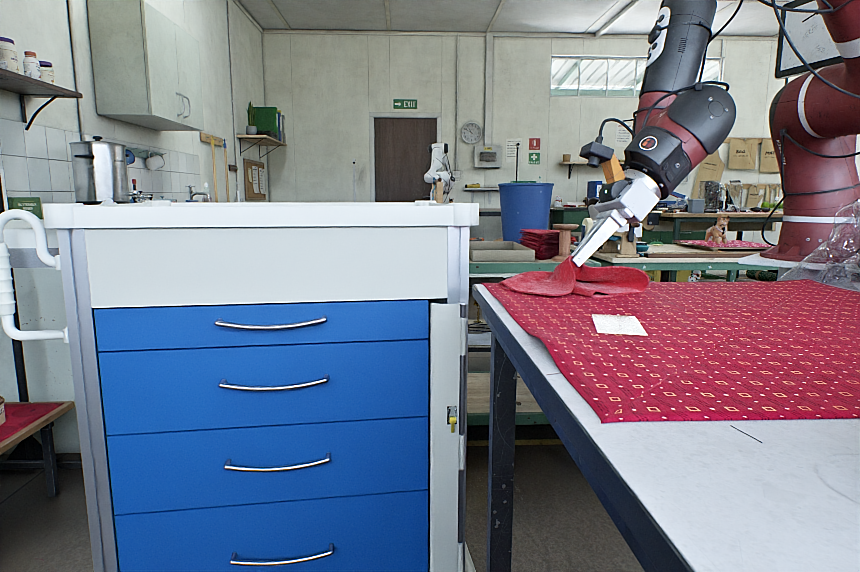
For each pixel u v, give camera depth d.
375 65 6.621
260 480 1.010
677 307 0.675
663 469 0.278
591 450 0.310
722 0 5.506
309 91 6.636
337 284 0.972
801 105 1.049
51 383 2.156
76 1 2.836
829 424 0.333
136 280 0.919
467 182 6.894
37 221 0.893
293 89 6.624
